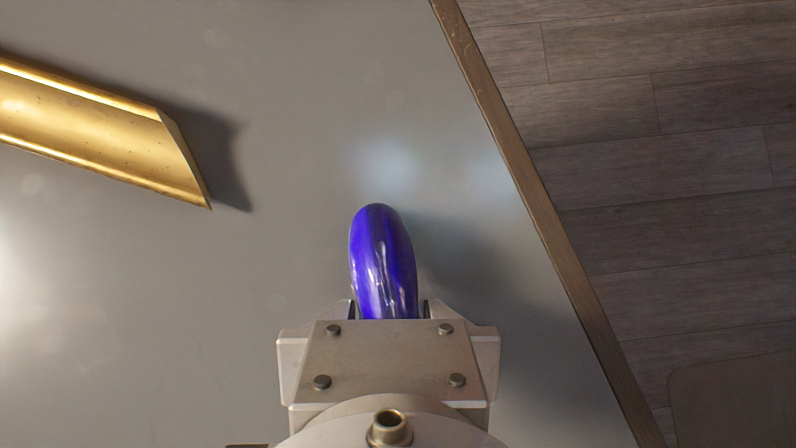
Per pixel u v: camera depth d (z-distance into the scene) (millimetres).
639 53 1242
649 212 1200
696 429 1139
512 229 310
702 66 1244
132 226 302
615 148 1213
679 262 1189
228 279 300
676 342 1169
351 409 148
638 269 1184
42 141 287
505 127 317
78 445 287
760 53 1254
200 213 304
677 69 1241
